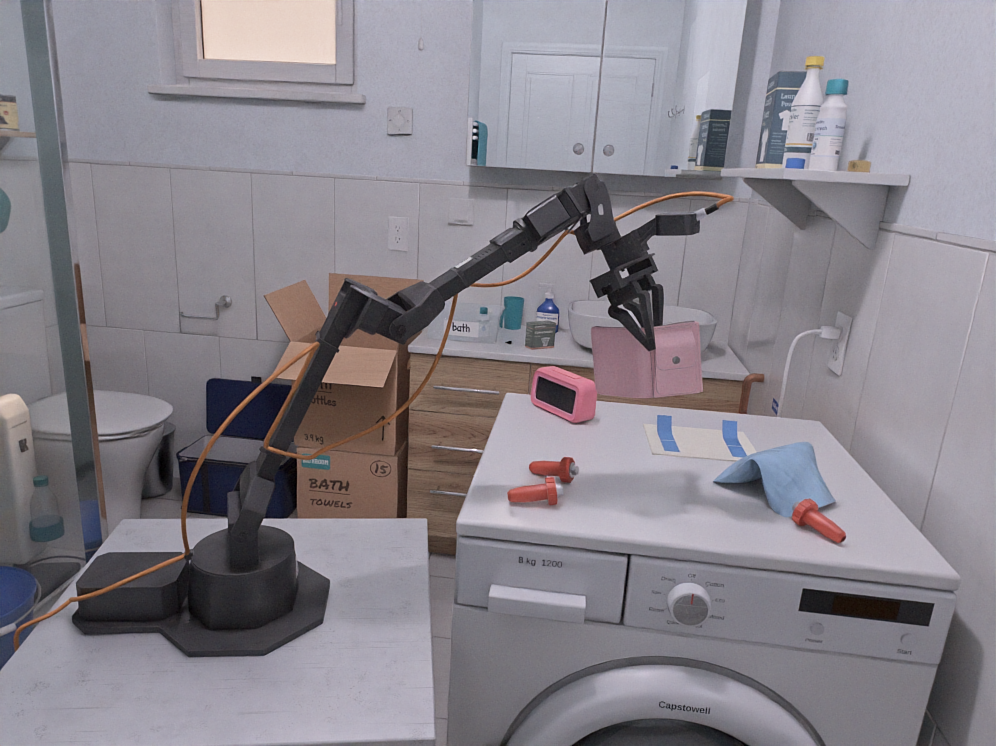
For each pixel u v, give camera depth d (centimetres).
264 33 251.7
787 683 91.0
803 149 141.1
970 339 95.5
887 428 117.9
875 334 126.0
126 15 245.4
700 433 125.2
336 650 85.6
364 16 235.6
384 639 88.1
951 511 96.3
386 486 238.8
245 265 263.6
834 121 130.5
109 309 275.4
